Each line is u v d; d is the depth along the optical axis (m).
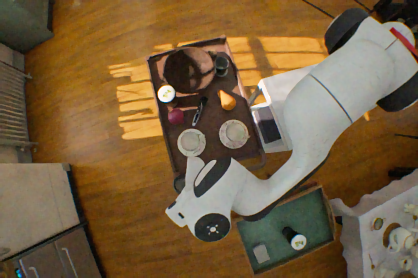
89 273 1.335
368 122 1.601
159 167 1.617
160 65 0.905
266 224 0.886
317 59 1.633
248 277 1.566
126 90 1.649
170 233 1.594
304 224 0.882
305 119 0.251
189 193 0.431
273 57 1.639
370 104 0.216
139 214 1.605
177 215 0.462
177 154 0.887
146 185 1.613
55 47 1.688
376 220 0.803
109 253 1.594
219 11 1.667
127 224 1.603
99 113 1.646
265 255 0.860
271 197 0.375
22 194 0.993
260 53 1.643
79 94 1.658
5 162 1.322
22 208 0.962
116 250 1.595
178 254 1.585
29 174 1.094
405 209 0.796
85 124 1.644
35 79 1.673
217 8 1.669
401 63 0.212
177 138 0.890
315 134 0.256
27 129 1.651
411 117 1.593
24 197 1.002
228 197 0.345
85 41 1.681
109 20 1.686
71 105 1.655
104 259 1.592
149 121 1.634
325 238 0.876
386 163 1.581
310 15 1.653
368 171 1.583
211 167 0.379
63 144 1.642
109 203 1.612
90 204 1.615
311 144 0.270
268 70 1.635
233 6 1.667
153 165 1.619
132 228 1.601
